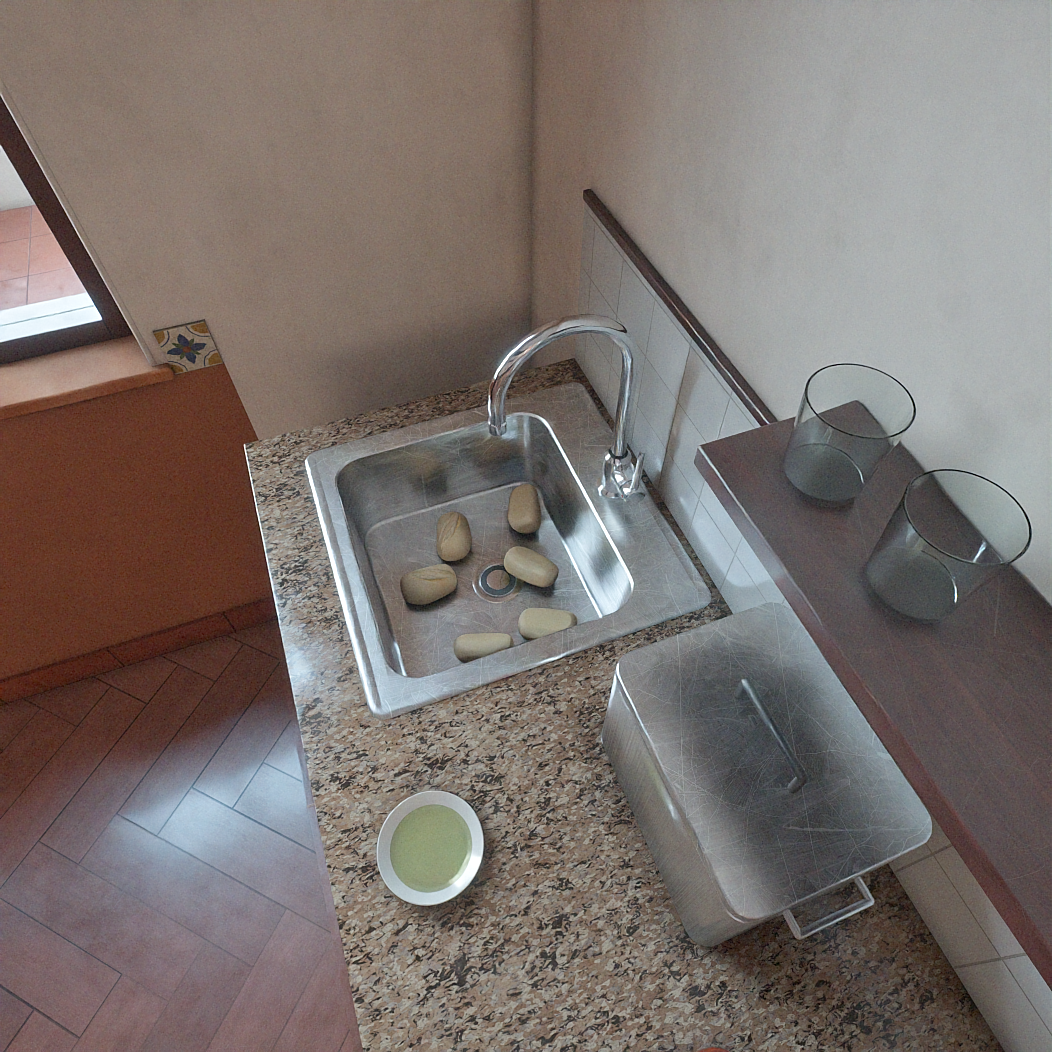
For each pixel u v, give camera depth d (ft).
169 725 6.182
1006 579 1.805
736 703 2.412
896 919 2.636
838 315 2.178
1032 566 1.787
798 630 2.571
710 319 2.874
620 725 2.629
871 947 2.584
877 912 2.650
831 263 2.141
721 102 2.410
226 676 6.446
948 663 1.672
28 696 6.336
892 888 2.696
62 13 2.997
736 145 2.401
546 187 4.136
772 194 2.302
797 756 2.307
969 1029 2.442
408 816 2.833
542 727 3.065
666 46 2.615
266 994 5.040
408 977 2.536
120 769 5.963
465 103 3.854
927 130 1.710
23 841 5.637
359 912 2.657
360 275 4.408
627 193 3.227
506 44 3.703
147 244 3.822
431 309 4.786
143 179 3.579
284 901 5.382
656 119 2.821
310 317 4.506
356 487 4.092
